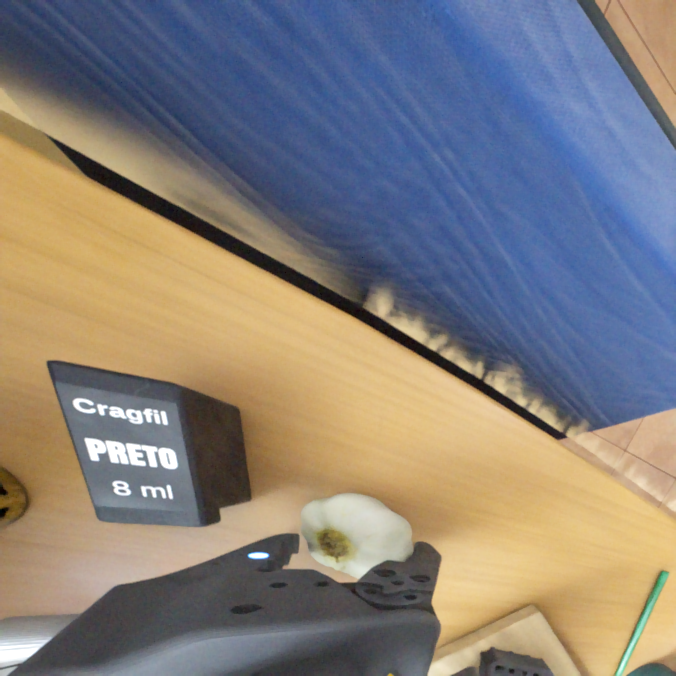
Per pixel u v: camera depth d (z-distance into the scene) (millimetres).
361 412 133
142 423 84
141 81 113
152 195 170
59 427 102
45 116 138
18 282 88
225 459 108
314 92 101
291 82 100
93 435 81
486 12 78
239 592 64
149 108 122
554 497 190
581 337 181
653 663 321
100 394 79
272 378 118
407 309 201
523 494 181
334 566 132
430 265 158
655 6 671
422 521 164
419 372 135
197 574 82
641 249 119
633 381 210
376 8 79
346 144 114
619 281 136
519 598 213
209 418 97
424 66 87
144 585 68
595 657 278
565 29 86
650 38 690
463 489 165
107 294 95
